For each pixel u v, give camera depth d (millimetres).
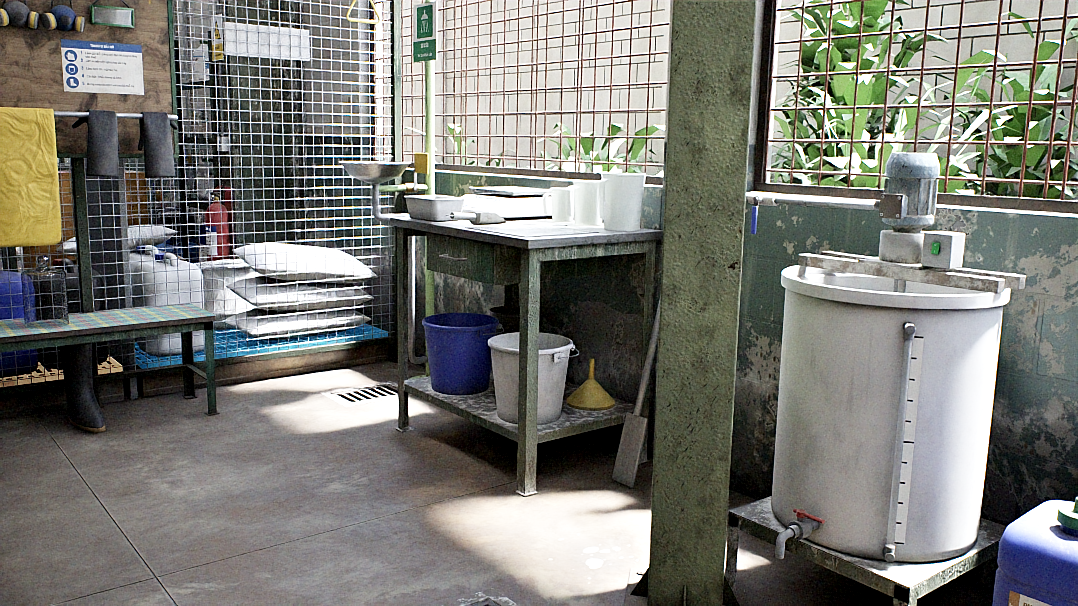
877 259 2223
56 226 3512
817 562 2125
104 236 4074
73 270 3827
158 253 4200
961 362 1979
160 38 3757
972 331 1975
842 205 2407
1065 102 2201
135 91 3727
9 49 3434
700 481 2135
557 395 3079
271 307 4354
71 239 5276
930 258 2090
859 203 2380
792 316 2167
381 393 4145
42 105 3528
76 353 3547
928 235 2089
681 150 2020
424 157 3979
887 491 2025
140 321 3558
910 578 1982
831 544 2102
